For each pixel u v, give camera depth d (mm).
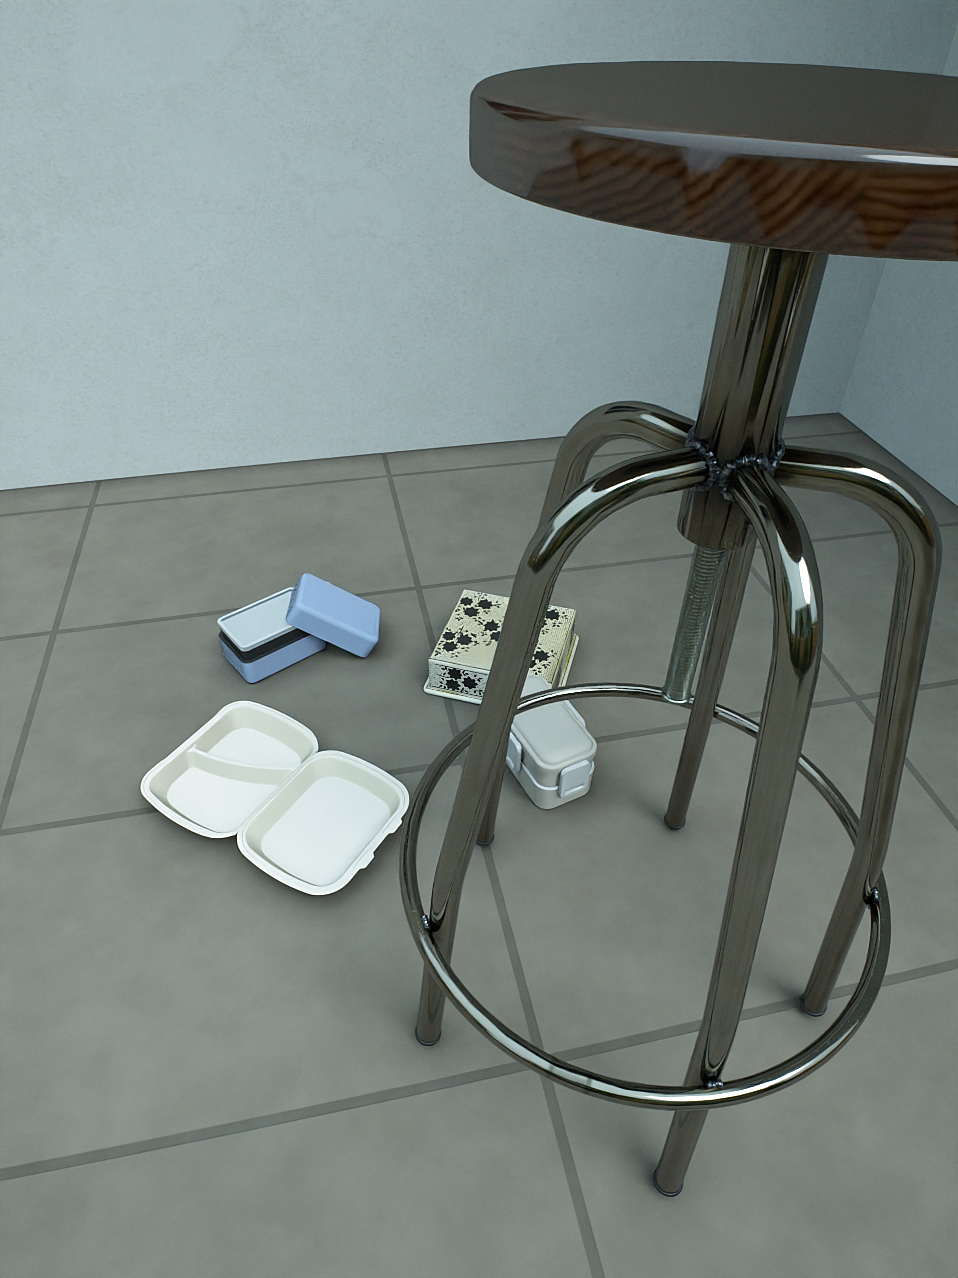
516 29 1311
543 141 290
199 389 1583
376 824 1005
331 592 1239
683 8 1339
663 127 260
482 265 1546
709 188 258
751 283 391
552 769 974
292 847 976
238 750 1094
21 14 1165
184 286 1457
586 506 441
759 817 449
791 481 461
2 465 1594
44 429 1567
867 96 337
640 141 263
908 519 457
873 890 689
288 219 1423
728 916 494
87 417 1571
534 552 454
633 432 507
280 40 1254
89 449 1612
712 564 512
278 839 984
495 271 1558
